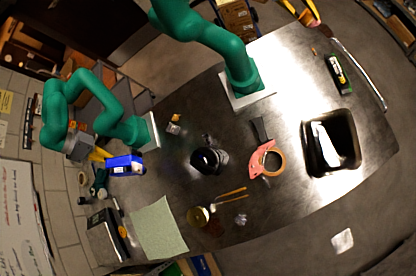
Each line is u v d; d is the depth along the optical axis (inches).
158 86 82.78
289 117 24.51
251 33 61.25
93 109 47.41
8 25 69.70
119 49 87.23
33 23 43.27
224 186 26.97
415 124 32.70
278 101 25.51
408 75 34.37
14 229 19.77
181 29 11.87
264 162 25.12
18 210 23.10
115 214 35.67
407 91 35.05
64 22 53.73
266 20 65.24
